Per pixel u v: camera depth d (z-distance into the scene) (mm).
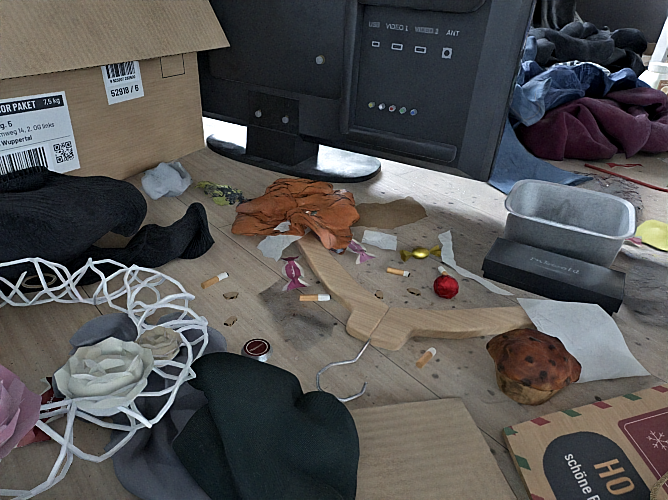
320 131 845
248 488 304
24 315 498
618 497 338
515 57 685
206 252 627
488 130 725
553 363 405
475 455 372
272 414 331
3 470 351
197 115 923
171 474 330
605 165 1036
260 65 839
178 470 332
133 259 578
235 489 321
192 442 324
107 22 648
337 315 528
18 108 631
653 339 527
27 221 459
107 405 278
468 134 726
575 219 733
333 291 547
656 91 1173
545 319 517
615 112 1032
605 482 347
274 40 805
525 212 757
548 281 570
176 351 340
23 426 259
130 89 773
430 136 752
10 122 627
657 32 2754
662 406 407
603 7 2911
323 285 568
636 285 621
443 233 709
